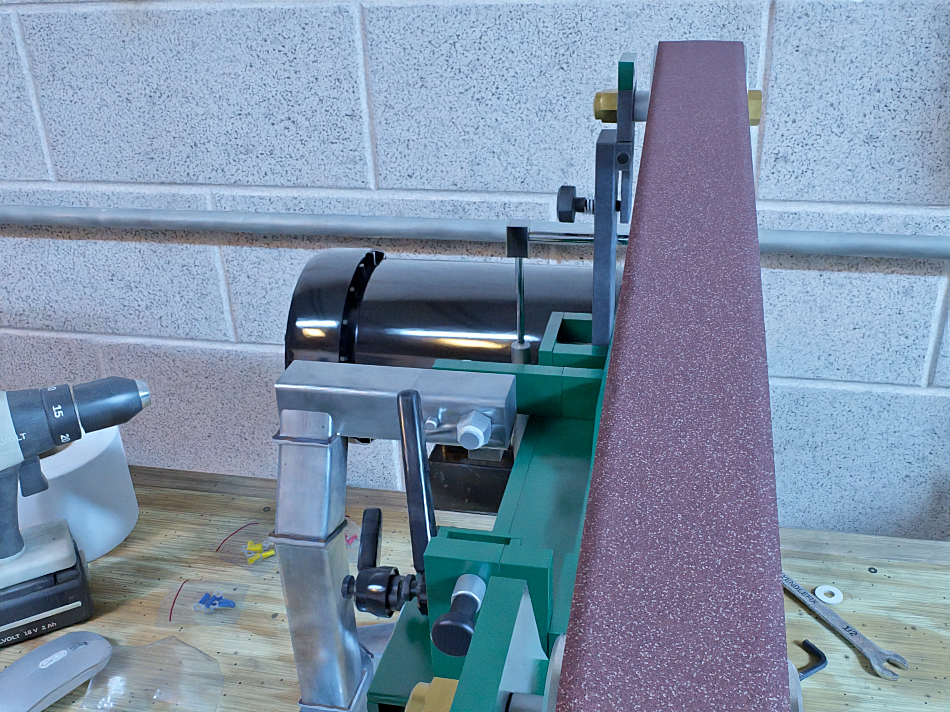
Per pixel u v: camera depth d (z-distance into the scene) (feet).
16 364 4.148
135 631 2.685
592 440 1.949
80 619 2.710
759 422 0.910
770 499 0.825
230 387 3.953
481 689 0.691
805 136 3.006
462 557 1.257
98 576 2.910
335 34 3.174
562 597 1.343
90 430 2.571
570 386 1.992
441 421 1.947
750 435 0.895
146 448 4.209
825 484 3.572
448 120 3.229
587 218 3.286
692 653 0.701
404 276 2.567
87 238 3.760
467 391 1.932
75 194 3.677
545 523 1.703
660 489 0.845
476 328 2.442
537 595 1.255
